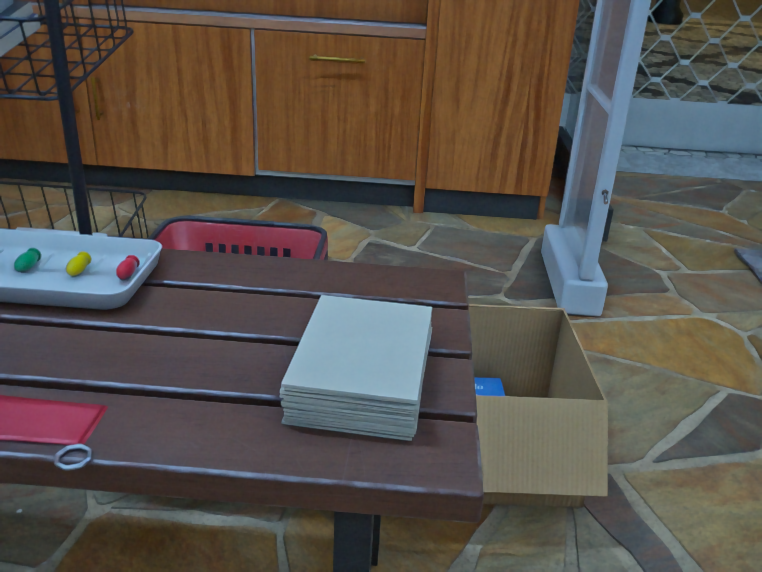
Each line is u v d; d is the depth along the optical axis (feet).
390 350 2.013
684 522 3.663
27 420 1.867
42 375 2.052
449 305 2.554
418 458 1.820
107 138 7.047
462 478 1.764
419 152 6.908
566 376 4.072
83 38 6.629
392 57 6.527
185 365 2.130
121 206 6.975
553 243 5.971
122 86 6.806
